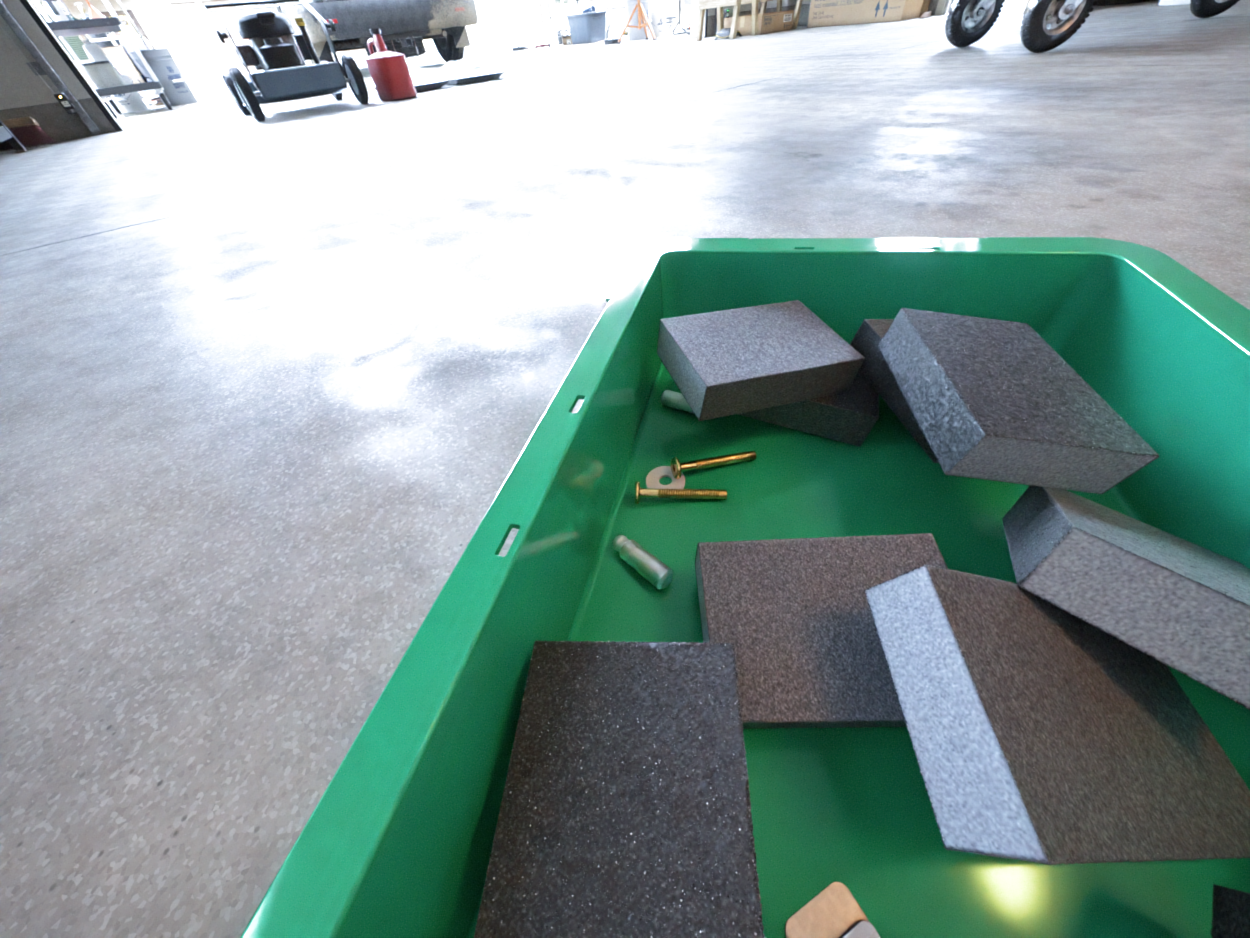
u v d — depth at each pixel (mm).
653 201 676
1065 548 135
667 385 335
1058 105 899
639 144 987
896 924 133
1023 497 209
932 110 972
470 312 459
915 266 286
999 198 558
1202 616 120
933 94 1107
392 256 602
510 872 114
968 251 274
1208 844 112
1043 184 580
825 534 231
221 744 186
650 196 696
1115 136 707
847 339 329
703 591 180
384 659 206
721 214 607
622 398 251
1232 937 108
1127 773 116
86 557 267
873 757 162
